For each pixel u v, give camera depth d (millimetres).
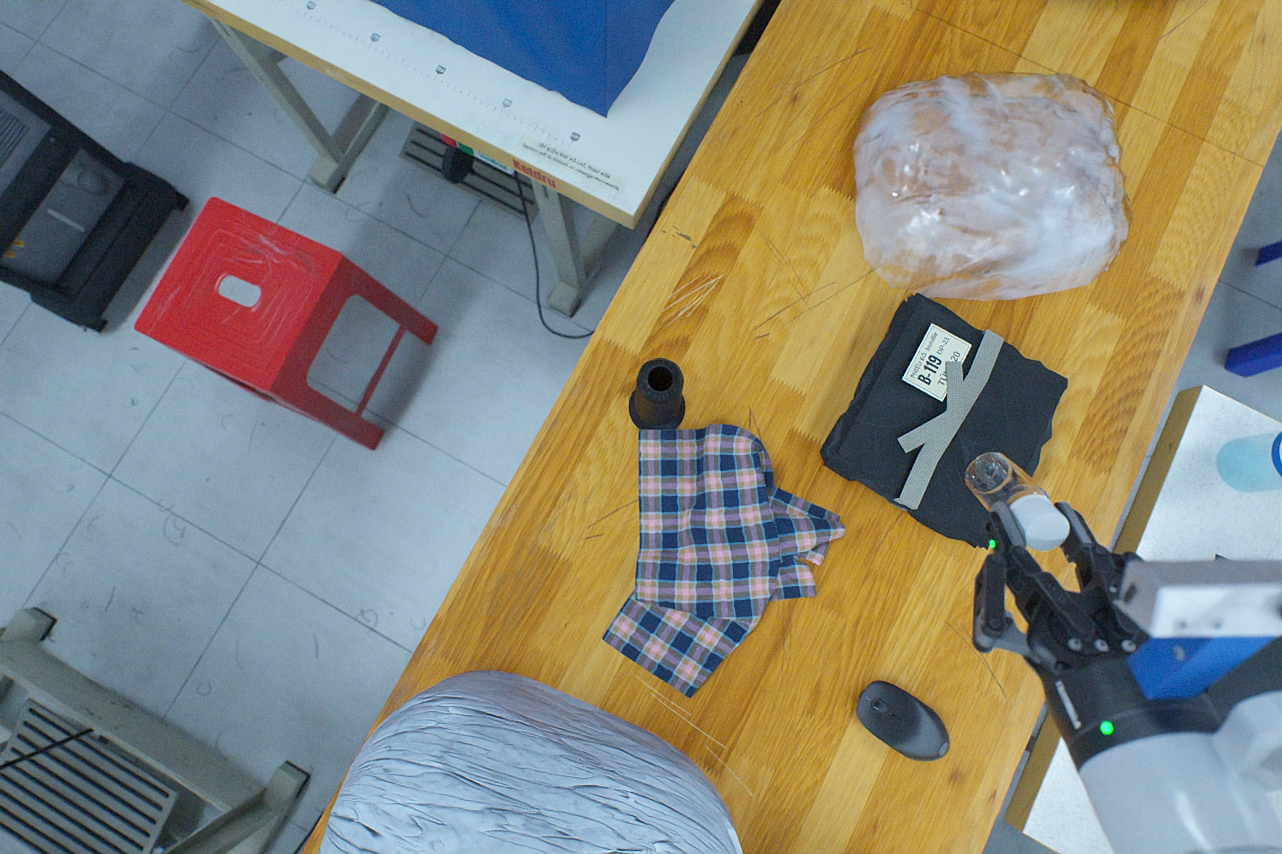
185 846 1192
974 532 778
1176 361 855
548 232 1373
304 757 1495
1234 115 912
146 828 1377
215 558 1568
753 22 1586
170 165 1736
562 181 903
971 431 803
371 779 641
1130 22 937
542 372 1639
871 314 868
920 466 791
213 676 1524
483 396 1630
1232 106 914
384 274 1683
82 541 1576
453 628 805
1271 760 330
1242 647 327
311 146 1743
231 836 1289
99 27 1804
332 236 1701
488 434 1614
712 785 758
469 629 805
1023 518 482
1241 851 318
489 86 925
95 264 1535
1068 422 843
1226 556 815
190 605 1551
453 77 927
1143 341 860
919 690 791
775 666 796
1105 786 363
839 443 798
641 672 796
